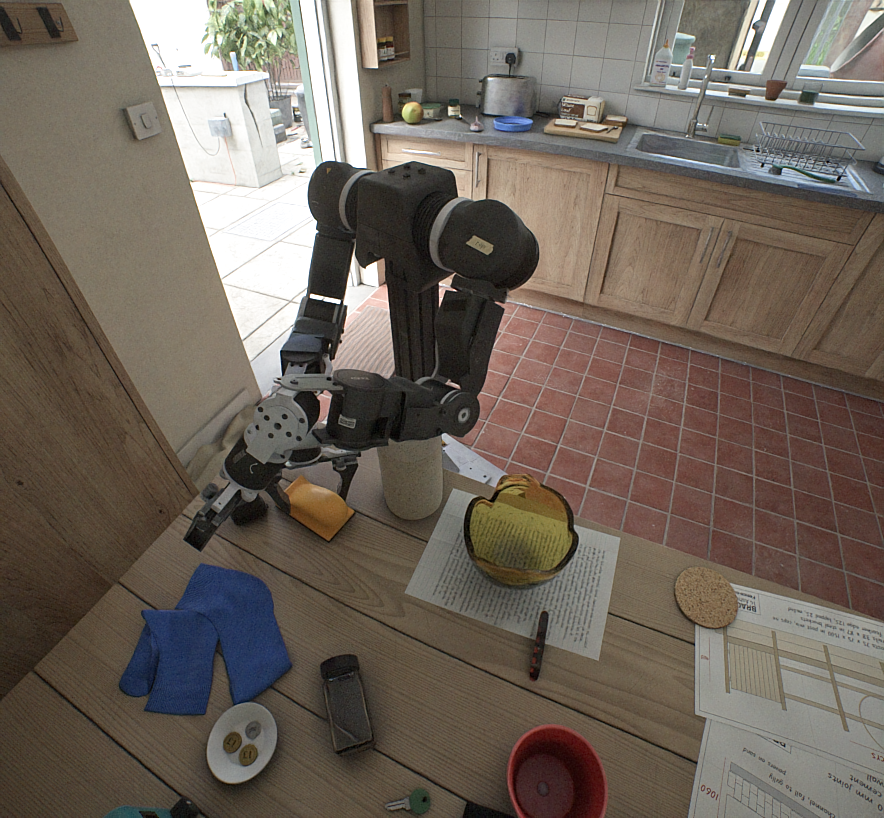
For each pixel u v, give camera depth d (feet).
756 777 1.672
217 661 2.026
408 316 2.586
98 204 3.885
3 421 1.966
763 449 6.011
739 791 1.643
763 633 2.070
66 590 2.471
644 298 7.249
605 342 7.759
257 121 12.600
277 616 2.195
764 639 2.050
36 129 3.292
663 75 6.639
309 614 2.207
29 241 1.867
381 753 1.813
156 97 4.041
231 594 2.244
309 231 11.063
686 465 5.860
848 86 6.146
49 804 1.637
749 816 1.591
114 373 2.435
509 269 1.905
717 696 1.884
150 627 2.063
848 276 5.656
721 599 2.188
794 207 5.492
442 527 2.570
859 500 5.357
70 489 2.356
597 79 7.076
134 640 2.080
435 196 2.066
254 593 2.265
